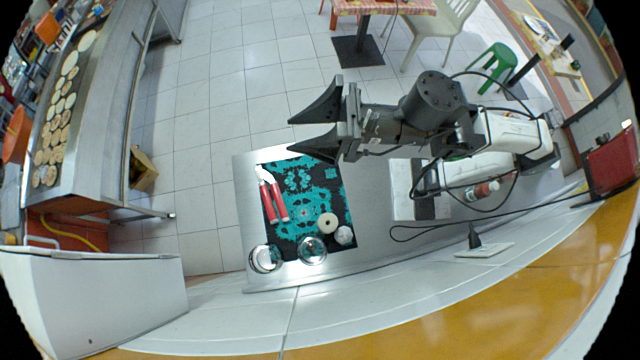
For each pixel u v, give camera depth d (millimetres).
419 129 283
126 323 225
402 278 403
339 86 290
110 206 1027
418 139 311
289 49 2033
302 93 1890
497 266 272
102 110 952
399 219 689
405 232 690
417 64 2017
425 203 693
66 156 738
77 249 1140
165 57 2032
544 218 428
